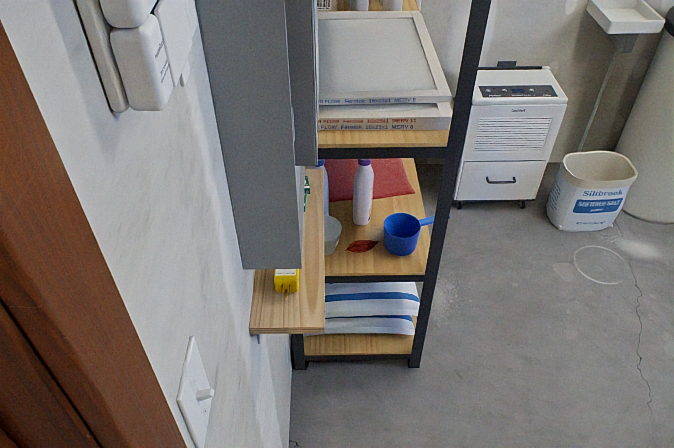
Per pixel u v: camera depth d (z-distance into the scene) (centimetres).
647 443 175.5
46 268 23.0
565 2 225.2
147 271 41.3
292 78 67.1
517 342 203.4
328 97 131.6
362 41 155.0
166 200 46.4
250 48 61.1
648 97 225.1
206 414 58.0
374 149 128.7
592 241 241.4
